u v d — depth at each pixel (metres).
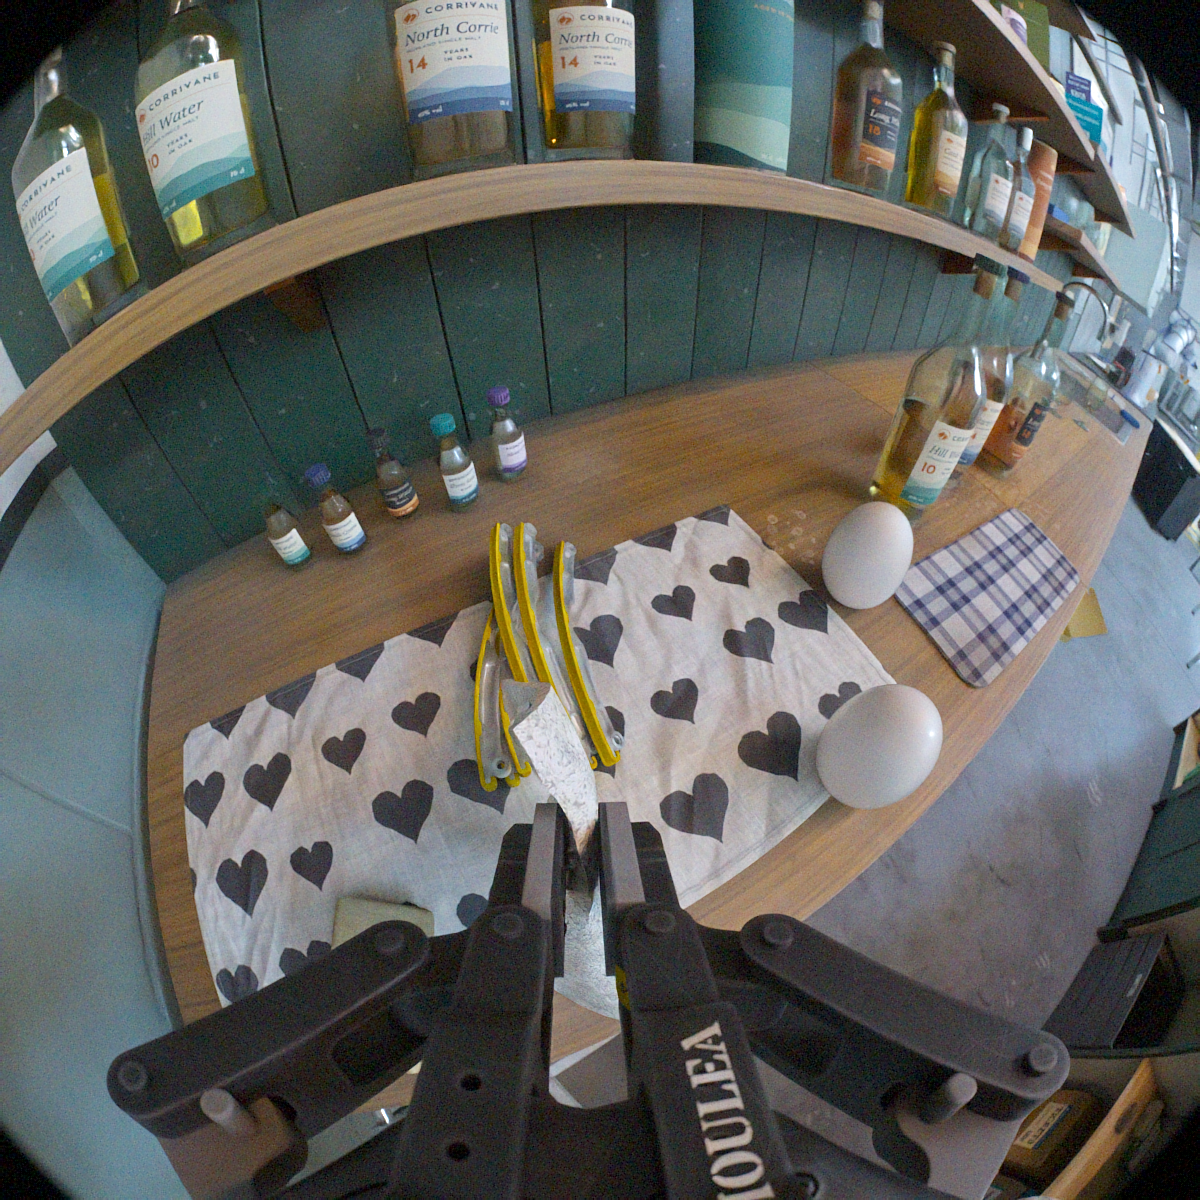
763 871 0.254
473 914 0.245
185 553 0.420
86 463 0.274
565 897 0.096
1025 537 0.416
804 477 0.477
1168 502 1.564
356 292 0.339
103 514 0.331
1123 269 0.714
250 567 0.434
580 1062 0.762
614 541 0.424
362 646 0.366
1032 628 0.339
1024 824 0.963
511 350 0.468
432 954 0.060
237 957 0.210
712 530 0.427
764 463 0.492
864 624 0.359
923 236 0.310
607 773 0.298
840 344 0.681
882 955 0.842
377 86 0.187
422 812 0.284
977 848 0.958
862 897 0.945
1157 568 1.563
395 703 0.333
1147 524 1.828
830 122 0.331
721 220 0.429
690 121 0.311
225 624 0.388
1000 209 0.363
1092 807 0.924
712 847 0.265
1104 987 0.448
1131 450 0.641
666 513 0.444
